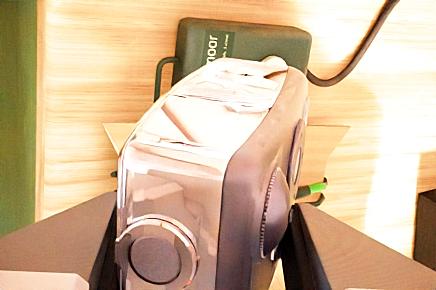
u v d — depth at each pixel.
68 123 0.341
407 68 0.418
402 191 0.454
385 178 0.444
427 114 0.439
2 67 0.620
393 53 0.410
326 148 0.392
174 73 0.347
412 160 0.448
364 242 0.105
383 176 0.442
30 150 0.471
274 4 0.365
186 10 0.346
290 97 0.112
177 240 0.086
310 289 0.099
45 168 0.346
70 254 0.093
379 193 0.446
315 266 0.101
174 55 0.348
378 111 0.421
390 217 0.458
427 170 0.457
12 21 0.533
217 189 0.083
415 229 0.472
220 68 0.124
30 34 0.446
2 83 0.627
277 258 0.117
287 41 0.351
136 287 0.092
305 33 0.355
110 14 0.331
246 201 0.085
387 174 0.443
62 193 0.353
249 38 0.341
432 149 0.452
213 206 0.084
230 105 0.103
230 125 0.095
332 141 0.392
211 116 0.098
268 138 0.093
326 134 0.388
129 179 0.086
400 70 0.417
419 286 0.092
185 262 0.087
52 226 0.102
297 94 0.115
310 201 0.401
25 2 0.461
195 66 0.334
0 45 0.627
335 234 0.107
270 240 0.090
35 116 0.442
